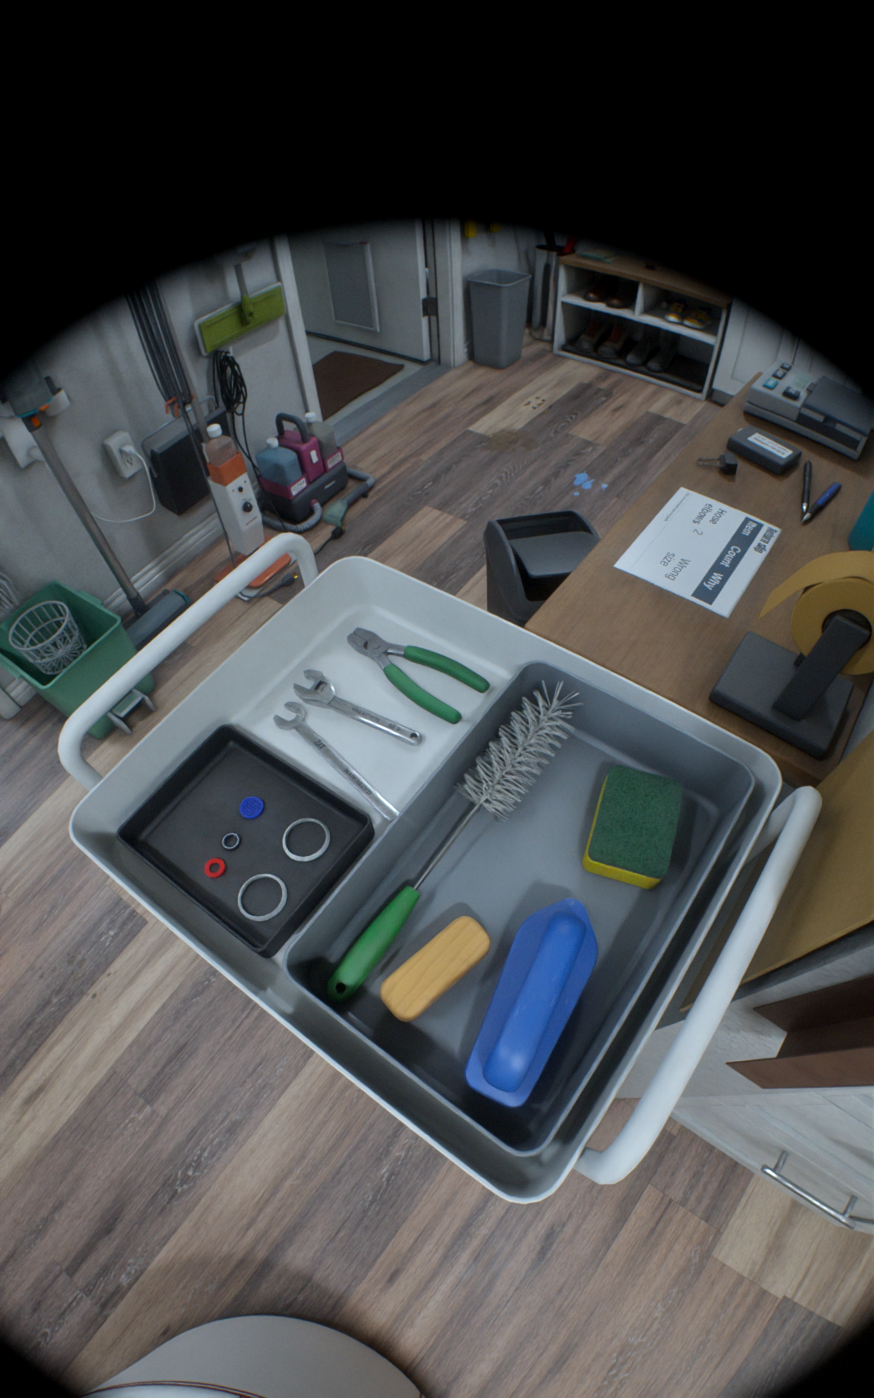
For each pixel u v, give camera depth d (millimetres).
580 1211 1077
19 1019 1295
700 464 683
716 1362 936
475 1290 1029
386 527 1931
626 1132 294
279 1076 1217
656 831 455
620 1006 396
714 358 2047
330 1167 1137
